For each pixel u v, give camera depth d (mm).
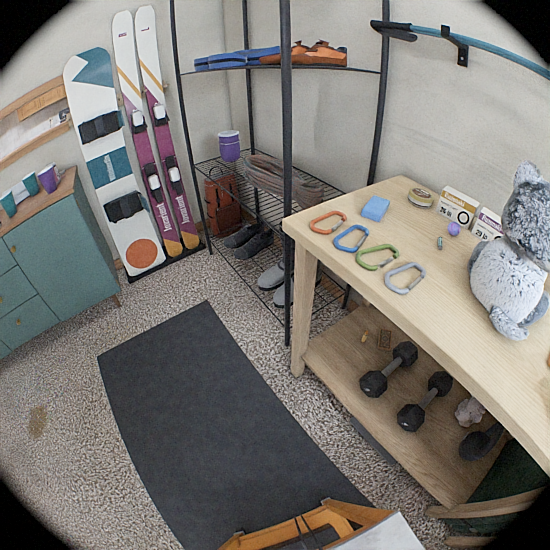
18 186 934
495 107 440
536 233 289
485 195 608
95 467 831
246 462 934
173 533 663
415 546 196
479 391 328
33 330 1116
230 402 1133
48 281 1068
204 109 1483
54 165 941
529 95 323
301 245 671
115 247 1683
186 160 1644
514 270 351
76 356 1264
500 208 580
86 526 568
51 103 2040
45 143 979
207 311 1506
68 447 869
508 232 354
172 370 1242
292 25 810
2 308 909
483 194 613
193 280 1688
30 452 766
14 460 675
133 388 1157
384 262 516
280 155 1390
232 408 1112
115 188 1360
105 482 787
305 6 692
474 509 415
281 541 549
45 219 909
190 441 992
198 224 2004
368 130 863
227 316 1486
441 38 431
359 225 603
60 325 1415
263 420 1072
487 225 548
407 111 692
